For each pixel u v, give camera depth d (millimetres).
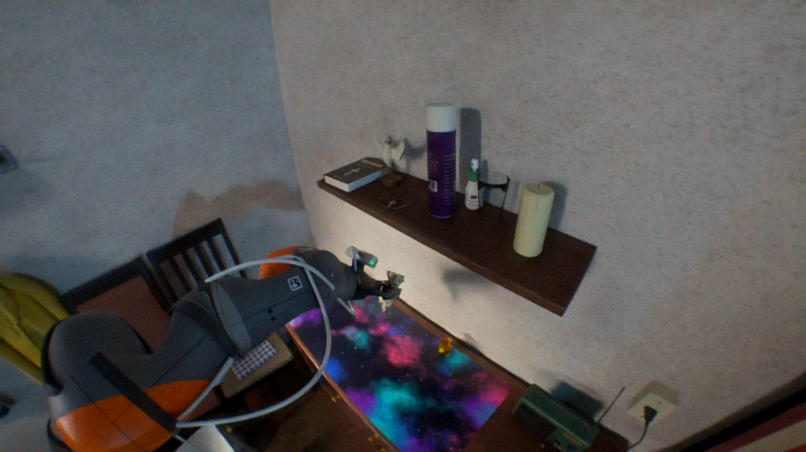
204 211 1191
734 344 295
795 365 223
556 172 490
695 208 307
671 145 309
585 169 442
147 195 956
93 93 668
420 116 690
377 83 749
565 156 462
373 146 885
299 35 942
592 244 482
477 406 719
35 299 624
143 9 681
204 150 1099
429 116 498
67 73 581
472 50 504
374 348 940
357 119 888
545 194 413
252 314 384
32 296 613
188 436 1133
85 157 715
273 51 1151
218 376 303
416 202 665
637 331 449
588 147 421
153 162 937
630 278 435
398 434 662
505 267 454
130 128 818
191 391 264
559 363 651
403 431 670
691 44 233
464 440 630
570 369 627
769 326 247
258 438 1199
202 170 1123
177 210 1084
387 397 772
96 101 686
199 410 938
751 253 253
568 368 631
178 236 1120
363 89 804
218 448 621
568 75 392
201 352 297
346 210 1208
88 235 791
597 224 460
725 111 233
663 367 415
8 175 528
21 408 642
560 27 361
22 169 557
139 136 857
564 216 511
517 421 656
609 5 288
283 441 1203
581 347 578
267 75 1184
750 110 209
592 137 408
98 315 242
